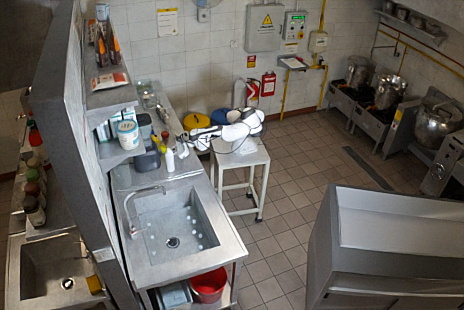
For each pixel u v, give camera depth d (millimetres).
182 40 3397
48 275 1915
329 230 2043
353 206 2373
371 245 2105
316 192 3508
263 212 3272
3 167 3381
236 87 4049
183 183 2312
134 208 2110
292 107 4637
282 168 3812
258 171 3761
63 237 1913
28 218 1170
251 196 3424
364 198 2301
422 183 3329
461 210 2174
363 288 1861
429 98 3295
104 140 1830
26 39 1568
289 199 3420
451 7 2202
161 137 2729
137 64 3361
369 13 4119
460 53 3164
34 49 1621
